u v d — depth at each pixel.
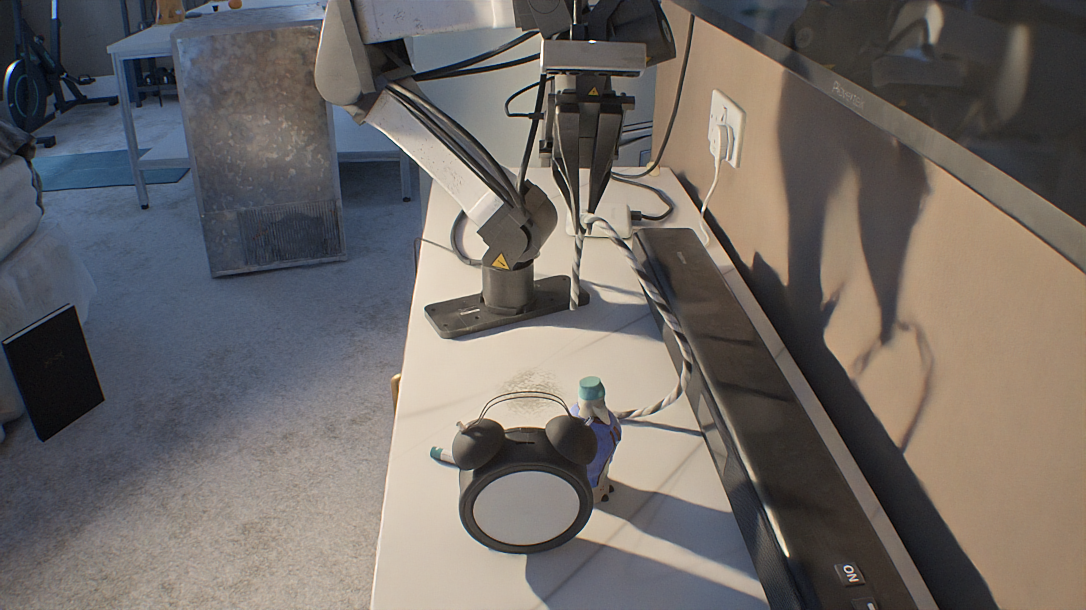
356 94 0.804
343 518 1.568
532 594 0.552
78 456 1.692
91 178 3.438
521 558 0.584
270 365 2.068
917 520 0.609
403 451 0.695
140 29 4.460
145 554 1.440
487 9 0.733
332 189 2.477
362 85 0.795
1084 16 0.263
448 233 1.125
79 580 1.359
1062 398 0.431
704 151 1.257
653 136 1.641
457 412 0.748
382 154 3.025
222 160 2.319
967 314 0.542
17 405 1.744
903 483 0.636
